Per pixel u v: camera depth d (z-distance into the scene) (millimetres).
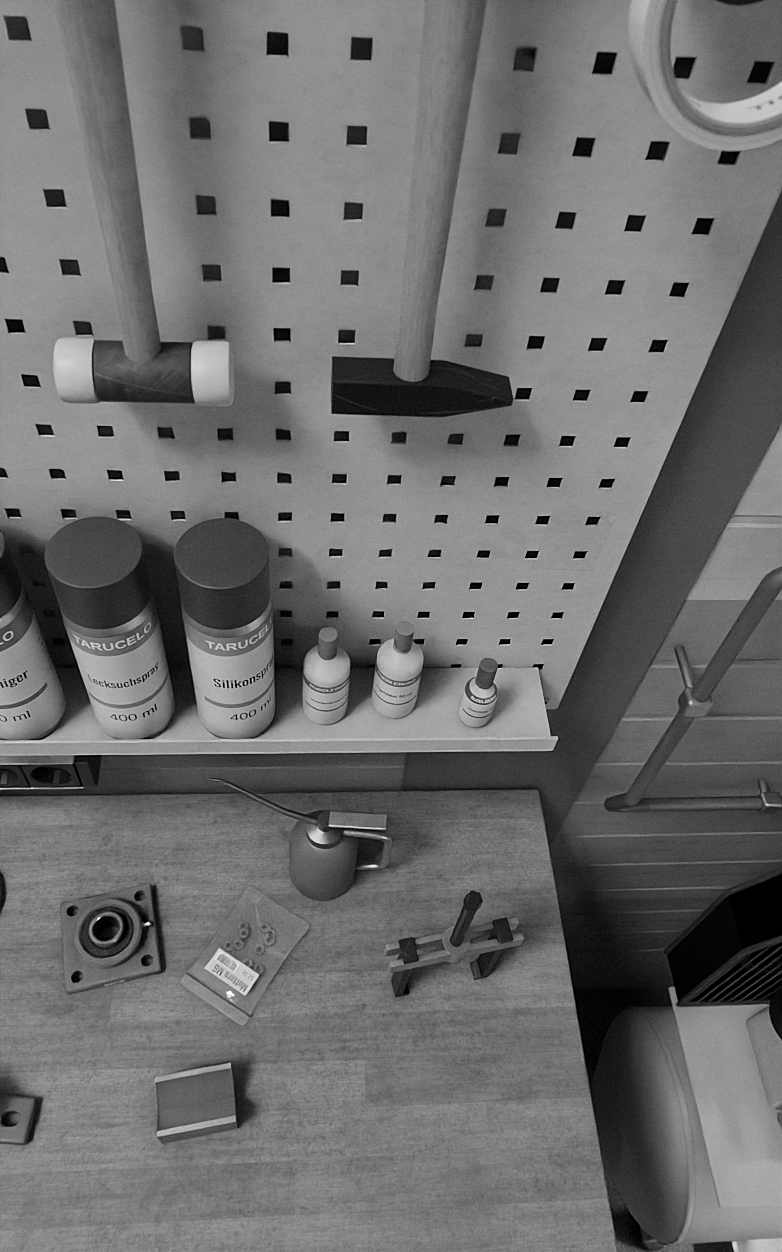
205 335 530
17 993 903
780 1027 1061
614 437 609
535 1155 851
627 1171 1316
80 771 910
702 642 865
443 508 656
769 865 1336
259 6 399
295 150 449
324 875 922
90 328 559
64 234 477
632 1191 1319
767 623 845
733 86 435
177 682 789
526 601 748
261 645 668
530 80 428
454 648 796
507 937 846
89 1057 873
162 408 571
